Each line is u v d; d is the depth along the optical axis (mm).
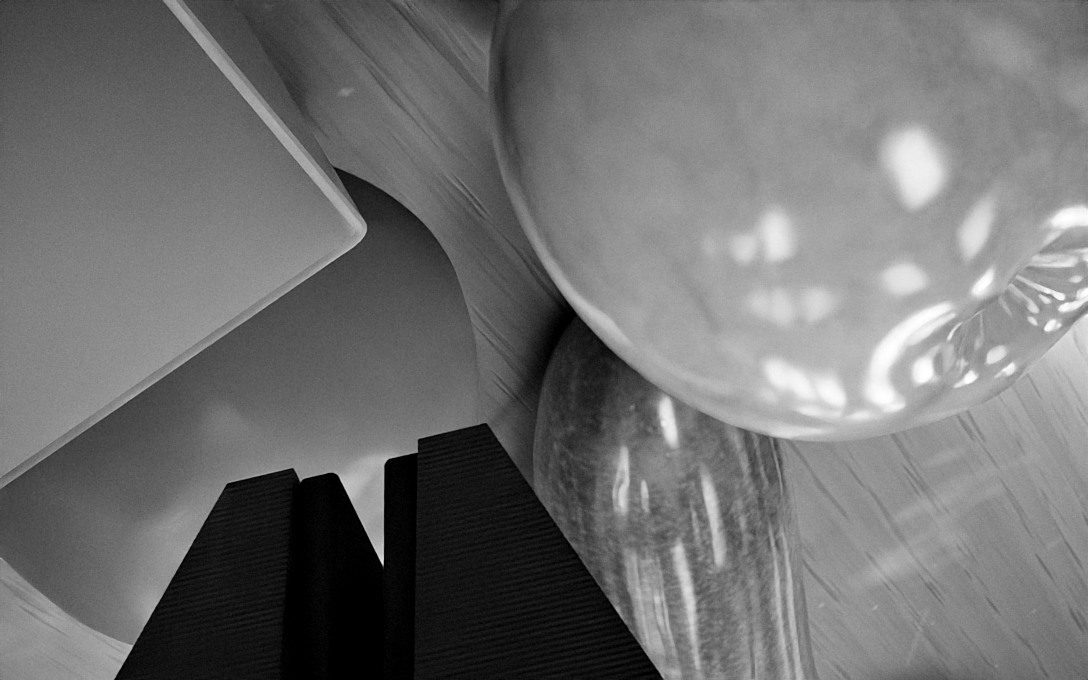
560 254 285
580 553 360
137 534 277
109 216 241
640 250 272
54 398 233
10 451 231
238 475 275
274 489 124
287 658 116
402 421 284
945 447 439
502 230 346
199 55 246
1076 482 469
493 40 291
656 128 265
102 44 252
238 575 120
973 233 261
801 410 280
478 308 355
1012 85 258
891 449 431
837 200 259
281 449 276
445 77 320
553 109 275
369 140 322
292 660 117
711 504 352
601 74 269
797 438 291
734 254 265
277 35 302
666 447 347
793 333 269
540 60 276
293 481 125
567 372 352
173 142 242
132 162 243
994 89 257
